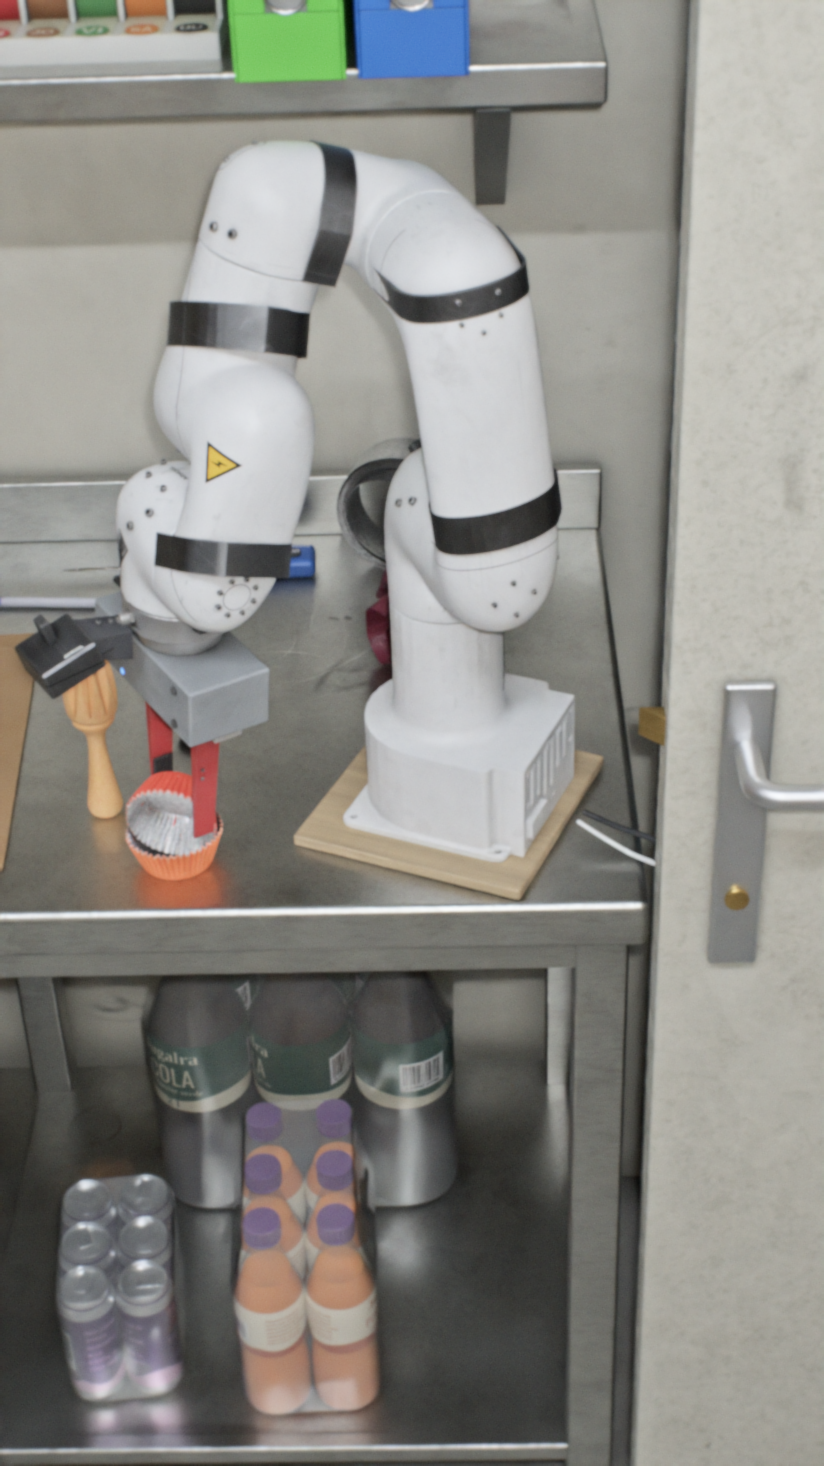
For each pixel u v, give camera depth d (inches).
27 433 74.41
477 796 58.13
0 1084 90.19
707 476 48.83
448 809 58.83
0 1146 87.15
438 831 59.44
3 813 62.22
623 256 70.37
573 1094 63.96
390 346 72.33
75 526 75.62
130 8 58.35
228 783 63.28
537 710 59.98
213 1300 80.08
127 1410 76.05
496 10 60.40
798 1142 61.07
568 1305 70.31
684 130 66.97
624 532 76.34
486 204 68.53
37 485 74.71
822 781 53.73
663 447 74.38
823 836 54.73
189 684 54.11
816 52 43.25
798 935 56.64
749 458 48.55
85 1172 85.78
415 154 68.49
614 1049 62.82
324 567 73.77
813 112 43.96
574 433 74.12
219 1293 80.35
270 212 48.82
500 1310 79.21
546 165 68.64
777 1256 63.83
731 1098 60.11
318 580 73.04
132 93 56.79
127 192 69.35
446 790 58.48
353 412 73.77
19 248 70.51
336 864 59.84
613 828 60.78
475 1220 82.93
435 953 60.89
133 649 55.89
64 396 73.58
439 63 55.34
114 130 68.18
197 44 57.27
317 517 75.27
